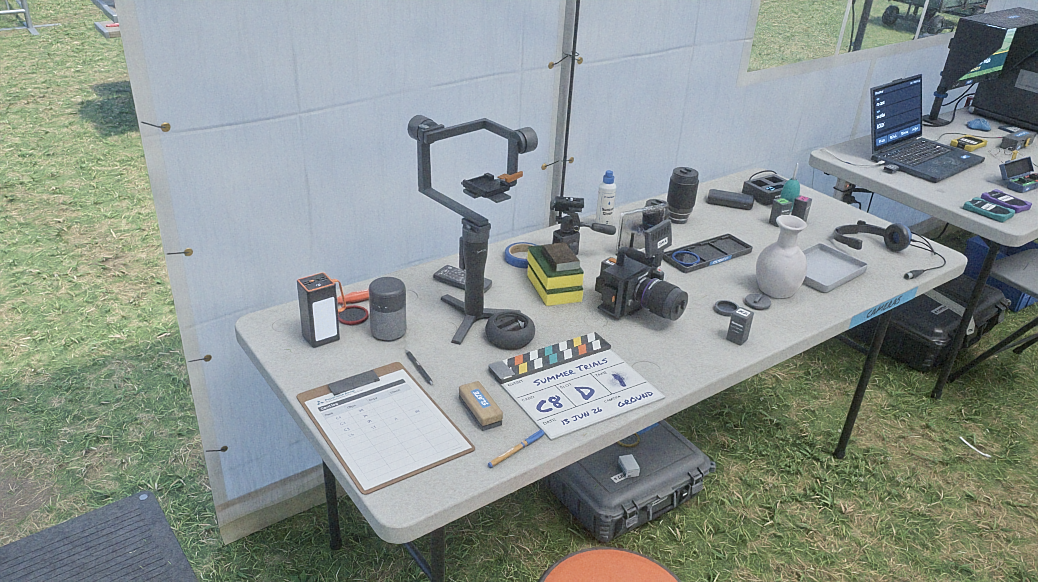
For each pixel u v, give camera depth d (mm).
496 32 2043
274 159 1851
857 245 2226
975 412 2884
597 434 1576
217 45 1668
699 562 2258
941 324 2995
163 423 2648
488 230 1773
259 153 1824
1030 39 3108
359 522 2328
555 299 1961
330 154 1927
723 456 2631
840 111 3102
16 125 4813
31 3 7352
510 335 1779
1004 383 3040
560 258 1963
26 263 3470
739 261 2199
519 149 1766
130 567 2156
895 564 2283
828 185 3294
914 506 2478
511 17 2049
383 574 2177
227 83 1715
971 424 2825
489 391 1673
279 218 1925
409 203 2123
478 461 1496
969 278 3304
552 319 1914
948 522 2428
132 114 5054
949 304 3119
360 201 2033
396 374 1701
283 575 2161
